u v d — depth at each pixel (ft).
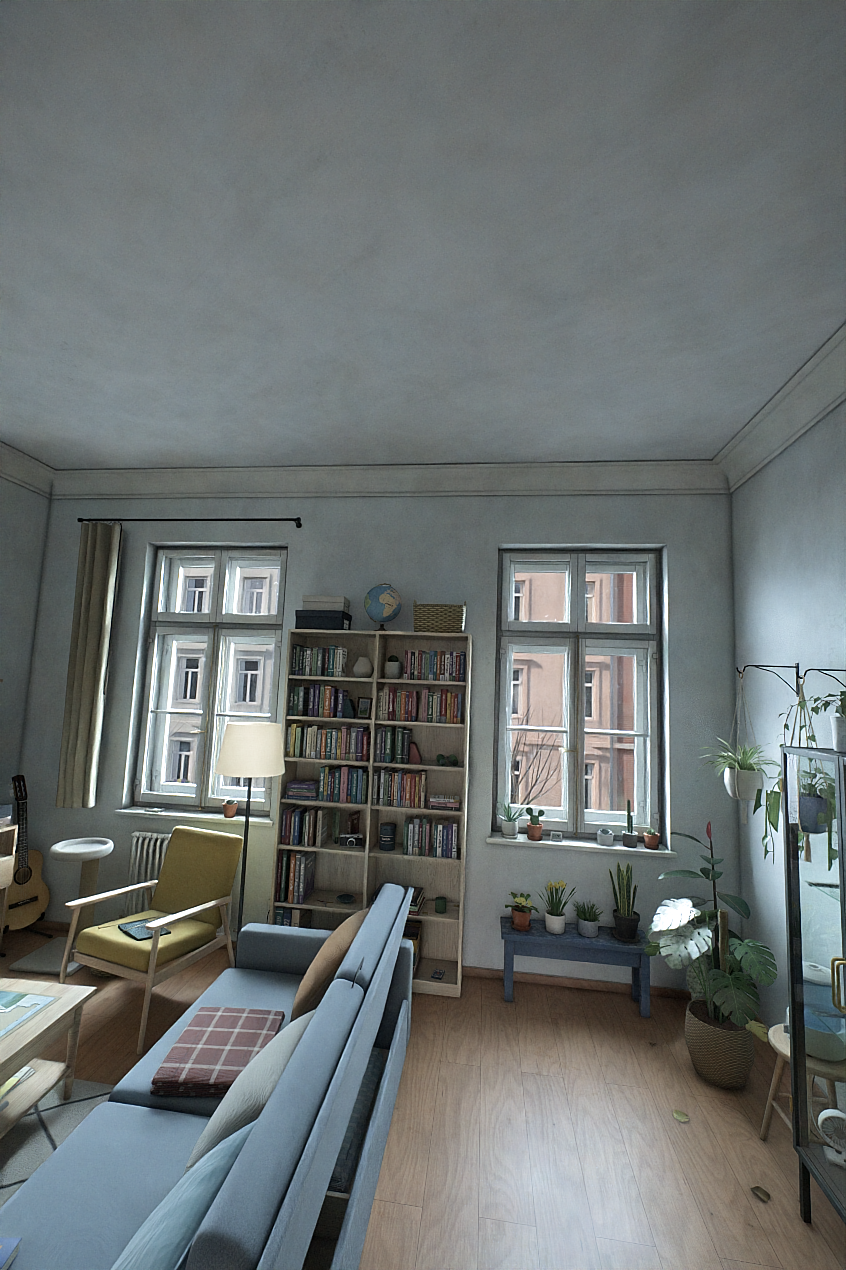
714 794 11.063
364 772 11.270
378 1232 5.850
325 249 6.265
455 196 5.529
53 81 4.613
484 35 4.167
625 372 8.383
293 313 7.362
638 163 5.112
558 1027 9.612
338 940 7.337
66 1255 4.155
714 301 6.827
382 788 11.053
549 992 10.737
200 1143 4.585
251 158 5.217
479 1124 7.374
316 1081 4.120
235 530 13.097
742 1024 7.662
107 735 12.933
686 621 11.511
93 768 12.320
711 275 6.414
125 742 12.853
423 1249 5.691
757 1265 5.668
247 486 13.078
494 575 12.155
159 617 13.379
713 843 10.964
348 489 12.761
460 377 8.695
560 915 10.670
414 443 11.077
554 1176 6.622
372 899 10.808
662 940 8.582
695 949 8.150
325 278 6.709
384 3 3.998
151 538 13.365
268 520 12.549
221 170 5.352
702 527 11.685
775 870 9.521
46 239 6.285
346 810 11.899
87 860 11.218
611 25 4.073
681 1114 7.679
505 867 11.430
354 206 5.691
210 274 6.720
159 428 10.877
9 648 12.777
